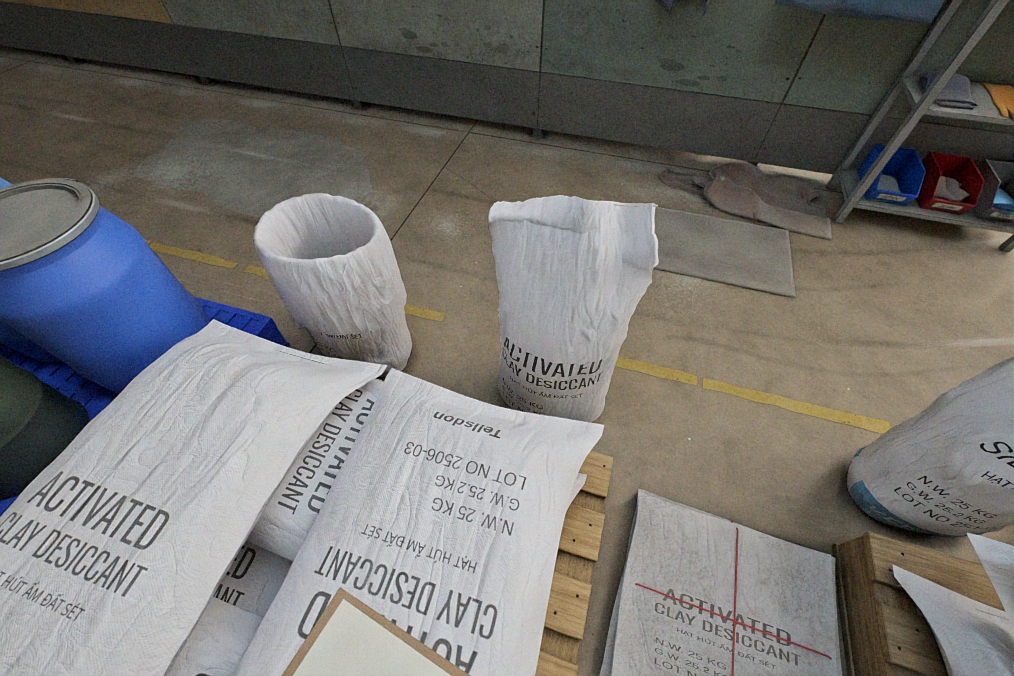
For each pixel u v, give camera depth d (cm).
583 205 79.2
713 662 91.2
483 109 227.0
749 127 195.7
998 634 79.3
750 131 196.8
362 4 205.5
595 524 100.4
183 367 80.3
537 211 83.4
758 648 92.6
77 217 87.1
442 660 53.3
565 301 87.2
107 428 73.2
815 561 103.0
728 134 200.5
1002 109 146.8
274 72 247.9
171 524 63.6
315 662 53.4
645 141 214.4
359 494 66.8
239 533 68.4
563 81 204.6
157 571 60.6
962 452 87.1
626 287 87.4
